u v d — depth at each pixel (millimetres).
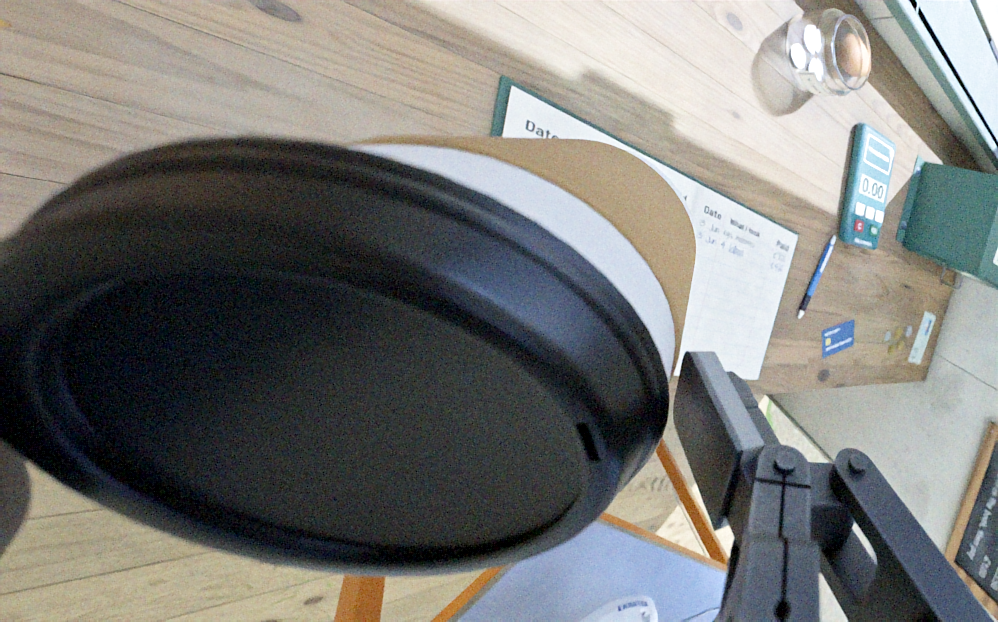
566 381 52
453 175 51
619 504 1281
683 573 671
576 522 64
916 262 818
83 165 184
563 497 63
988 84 653
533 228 53
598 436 57
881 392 1165
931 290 913
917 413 1074
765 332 542
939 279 927
